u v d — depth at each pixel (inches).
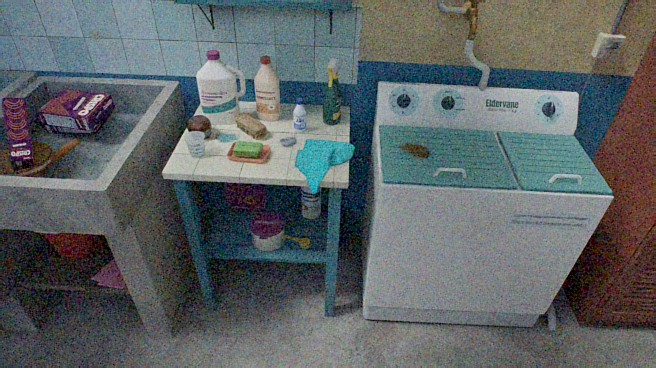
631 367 70.67
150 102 70.11
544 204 56.68
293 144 61.70
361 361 70.54
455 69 66.33
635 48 62.76
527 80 66.91
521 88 67.82
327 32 63.41
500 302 70.55
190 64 67.51
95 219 51.42
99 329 73.21
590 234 59.84
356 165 78.94
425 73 66.98
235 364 69.42
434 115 65.55
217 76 60.63
